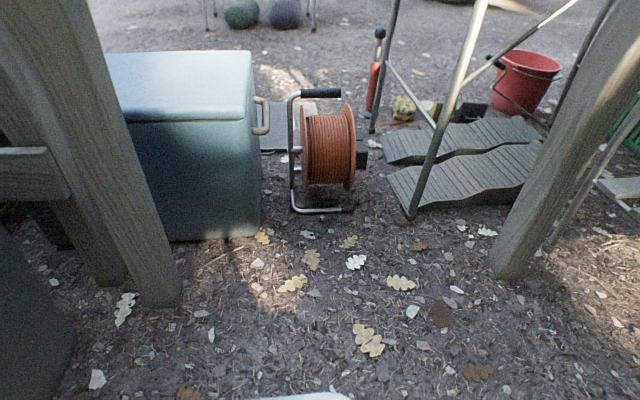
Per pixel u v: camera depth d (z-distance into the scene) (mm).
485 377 695
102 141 515
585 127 607
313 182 1020
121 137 552
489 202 1121
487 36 2712
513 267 867
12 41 518
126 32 2480
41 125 564
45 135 574
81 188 684
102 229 762
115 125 532
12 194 610
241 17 2518
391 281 878
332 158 959
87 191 706
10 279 540
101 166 542
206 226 918
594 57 571
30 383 588
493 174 1143
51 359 632
